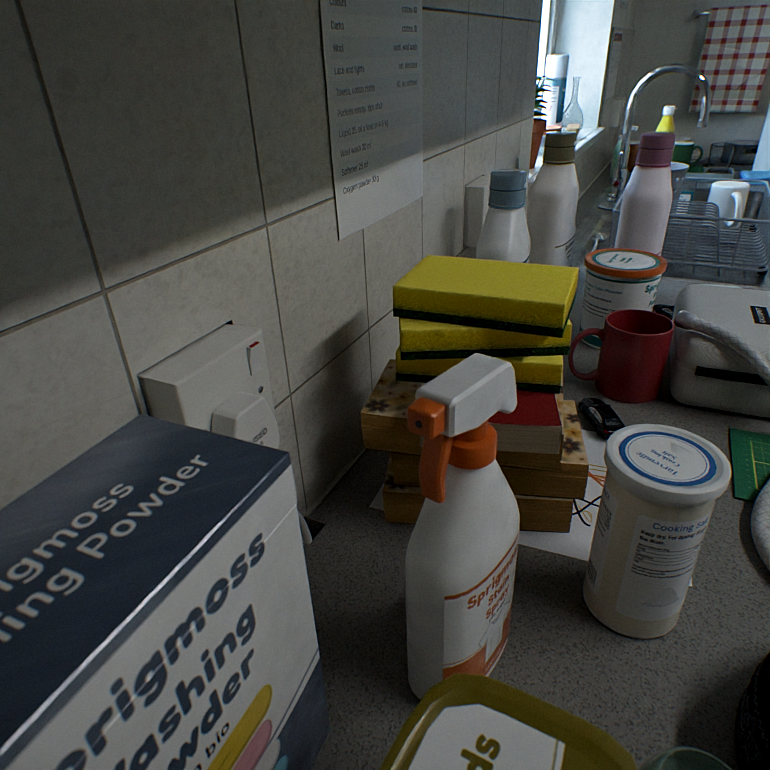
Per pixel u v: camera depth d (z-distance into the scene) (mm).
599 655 431
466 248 872
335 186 506
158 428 296
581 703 400
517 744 267
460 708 283
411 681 401
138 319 342
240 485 254
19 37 254
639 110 2316
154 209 337
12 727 164
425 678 384
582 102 1844
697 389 696
